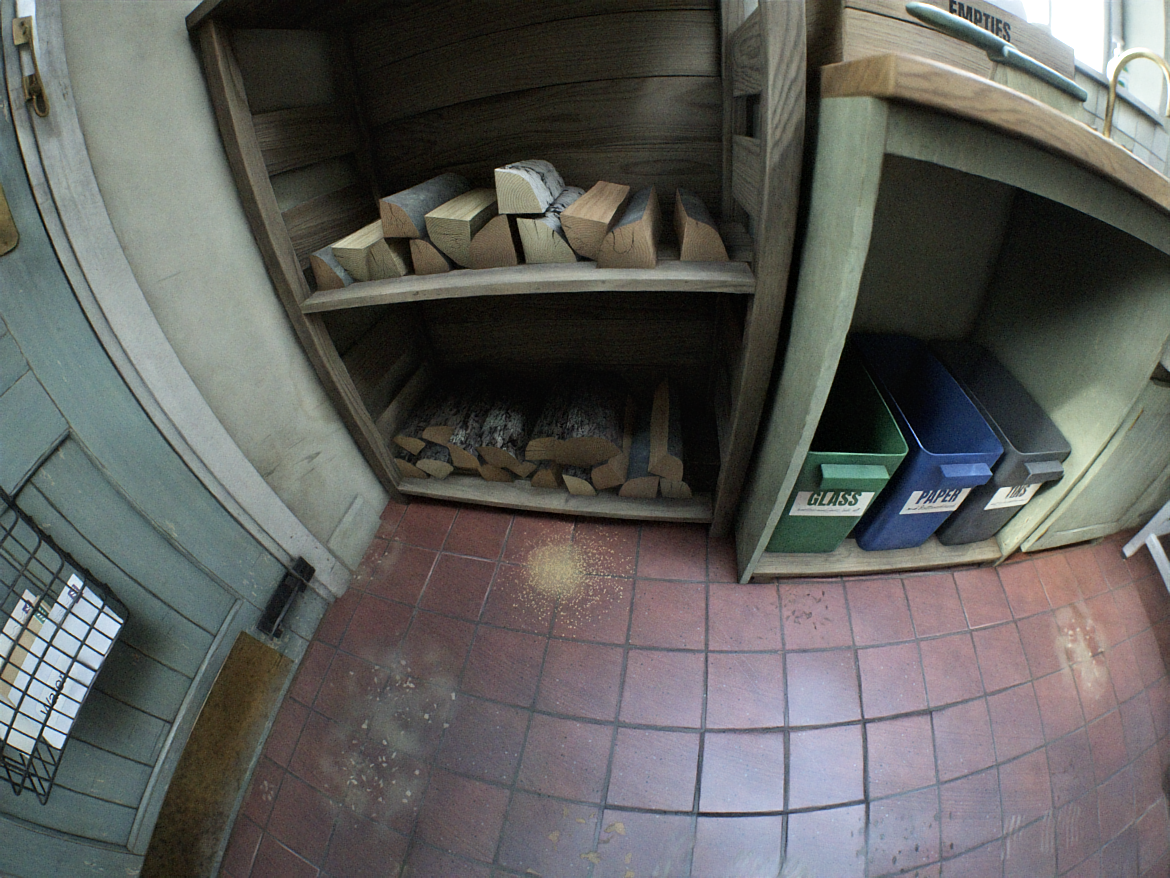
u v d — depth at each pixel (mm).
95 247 269
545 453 897
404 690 640
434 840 407
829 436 861
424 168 796
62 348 250
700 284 505
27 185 144
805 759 469
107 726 208
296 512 715
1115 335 325
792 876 306
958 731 403
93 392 304
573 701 623
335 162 738
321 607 757
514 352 1103
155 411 410
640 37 563
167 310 419
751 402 612
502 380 1177
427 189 643
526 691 642
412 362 1154
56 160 170
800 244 471
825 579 742
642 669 661
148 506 389
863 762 432
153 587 379
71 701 141
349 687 635
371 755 525
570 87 649
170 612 399
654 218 624
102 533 307
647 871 362
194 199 427
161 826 191
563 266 578
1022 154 203
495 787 495
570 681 654
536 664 685
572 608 777
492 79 651
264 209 521
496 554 897
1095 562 507
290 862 310
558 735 573
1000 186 549
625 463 895
